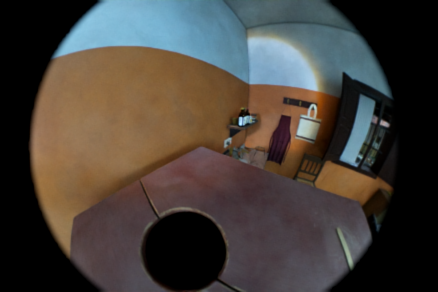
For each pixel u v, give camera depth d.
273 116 1.167
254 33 0.689
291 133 1.070
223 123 0.915
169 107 0.440
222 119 0.881
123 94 0.237
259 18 0.423
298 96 0.817
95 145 0.187
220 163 0.383
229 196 0.237
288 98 0.912
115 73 0.171
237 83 0.926
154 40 0.212
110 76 0.160
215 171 0.338
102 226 0.081
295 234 0.103
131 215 0.149
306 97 0.746
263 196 0.223
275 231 0.127
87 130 0.148
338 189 0.610
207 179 0.302
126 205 0.171
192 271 0.266
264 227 0.143
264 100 1.158
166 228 0.373
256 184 0.268
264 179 0.283
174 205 0.207
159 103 0.388
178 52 0.337
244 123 0.892
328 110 0.586
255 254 0.093
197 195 0.242
